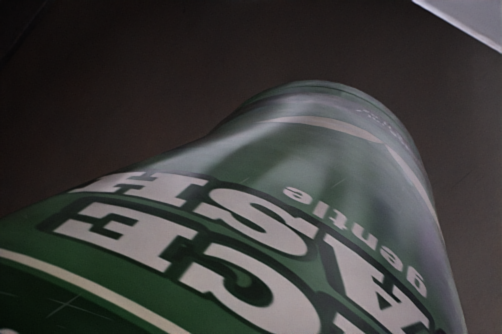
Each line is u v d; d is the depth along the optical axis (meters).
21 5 1.321
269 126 0.148
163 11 1.140
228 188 0.120
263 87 1.010
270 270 0.110
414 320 0.120
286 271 0.111
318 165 0.136
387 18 0.924
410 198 0.148
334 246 0.120
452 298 0.136
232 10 1.064
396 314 0.118
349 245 0.122
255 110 0.170
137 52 1.155
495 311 0.791
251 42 1.035
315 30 0.980
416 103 0.882
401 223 0.137
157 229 0.107
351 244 0.122
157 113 1.110
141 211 0.109
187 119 1.075
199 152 0.130
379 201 0.137
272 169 0.129
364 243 0.124
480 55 0.849
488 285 0.800
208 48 1.077
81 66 1.221
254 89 1.018
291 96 0.180
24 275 0.094
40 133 1.249
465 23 0.481
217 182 0.121
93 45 1.214
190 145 0.136
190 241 0.107
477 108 0.840
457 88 0.858
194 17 1.102
